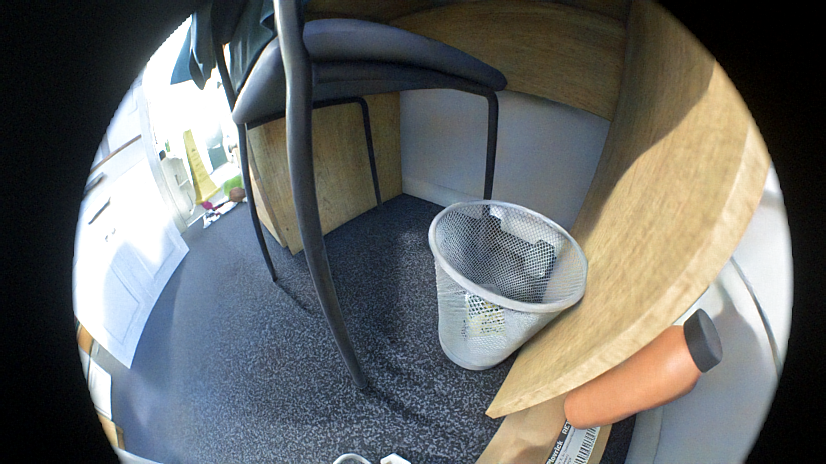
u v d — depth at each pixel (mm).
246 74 101
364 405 298
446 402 310
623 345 76
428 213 712
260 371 306
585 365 102
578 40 132
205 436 162
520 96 358
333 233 622
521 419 219
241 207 859
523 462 172
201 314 365
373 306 438
